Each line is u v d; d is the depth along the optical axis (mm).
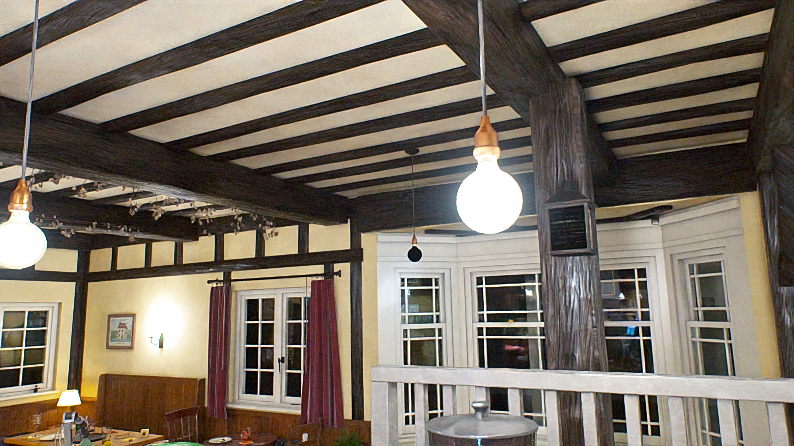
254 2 1972
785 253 3086
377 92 2747
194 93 2766
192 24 2113
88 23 2035
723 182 3727
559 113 2258
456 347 5182
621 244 4613
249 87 2621
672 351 4333
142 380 6343
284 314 5632
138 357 6510
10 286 6476
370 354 4972
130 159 3309
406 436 4921
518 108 2441
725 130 3430
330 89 2751
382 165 4089
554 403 1253
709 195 3790
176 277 6363
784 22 1877
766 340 3553
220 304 5796
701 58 2437
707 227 3997
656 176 3926
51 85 2640
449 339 5193
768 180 3358
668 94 2820
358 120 3204
